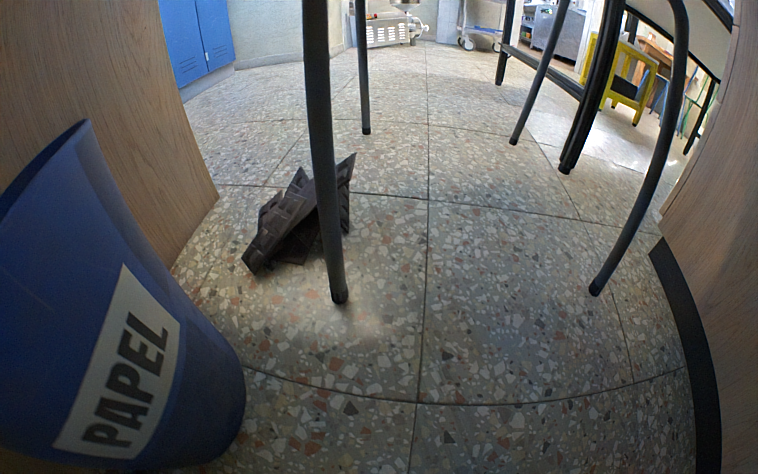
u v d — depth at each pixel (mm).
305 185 388
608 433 177
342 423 227
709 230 196
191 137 366
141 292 112
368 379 262
